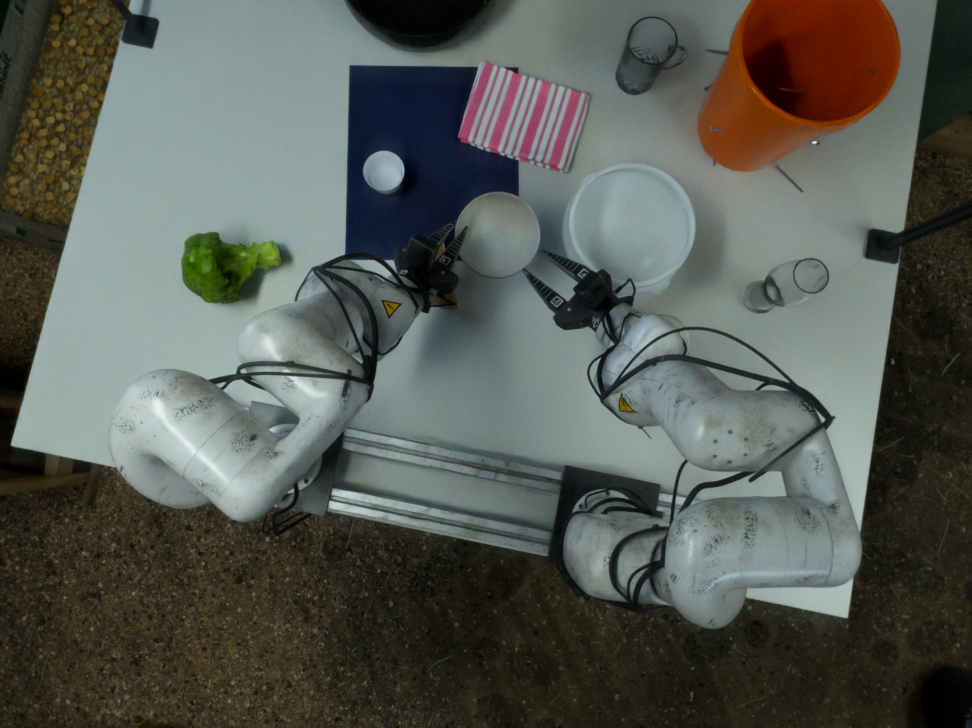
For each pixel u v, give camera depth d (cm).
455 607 205.6
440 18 127.8
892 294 124.6
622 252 120.0
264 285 122.9
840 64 111.3
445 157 125.4
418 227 124.0
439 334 122.5
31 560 205.0
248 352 62.6
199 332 121.9
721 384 67.1
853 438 122.0
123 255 123.0
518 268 112.8
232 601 204.7
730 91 106.7
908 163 127.1
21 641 202.6
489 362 122.2
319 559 206.3
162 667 202.5
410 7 127.9
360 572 206.1
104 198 123.9
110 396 120.5
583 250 119.3
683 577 57.6
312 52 127.3
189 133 125.4
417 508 115.6
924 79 128.7
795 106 124.0
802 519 57.4
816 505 58.8
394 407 121.2
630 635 205.6
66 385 120.6
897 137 127.5
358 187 124.5
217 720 201.4
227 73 126.6
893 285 124.8
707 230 125.2
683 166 126.3
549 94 125.2
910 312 216.7
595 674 204.3
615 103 127.3
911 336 215.9
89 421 120.0
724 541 56.4
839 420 122.2
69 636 203.0
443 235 109.0
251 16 127.7
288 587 205.4
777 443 61.7
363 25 122.0
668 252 116.7
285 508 108.3
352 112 125.9
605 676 204.3
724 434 61.6
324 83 126.7
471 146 125.6
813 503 59.1
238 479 56.7
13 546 205.3
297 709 202.1
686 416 63.9
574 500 115.5
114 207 123.8
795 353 123.3
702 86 127.9
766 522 57.1
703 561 56.4
